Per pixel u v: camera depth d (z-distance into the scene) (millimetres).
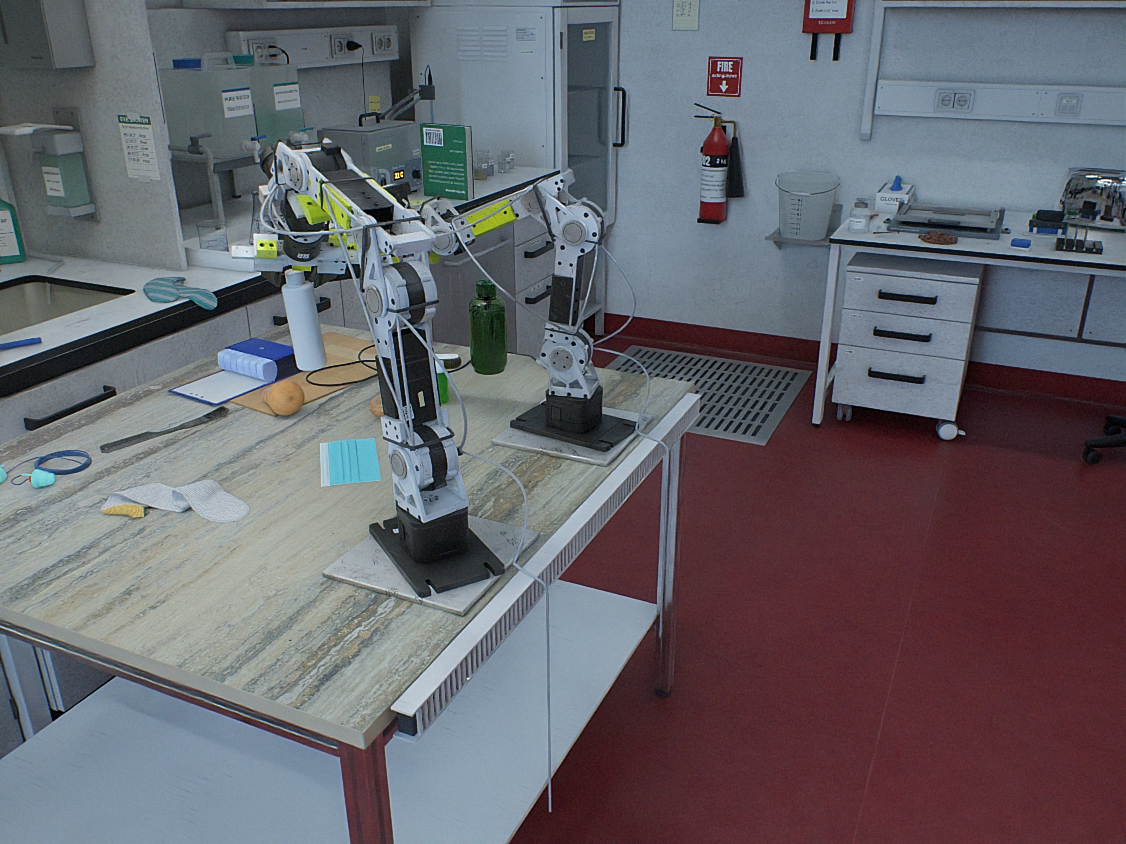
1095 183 3517
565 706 1955
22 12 2209
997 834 1949
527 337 3939
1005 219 3738
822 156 4120
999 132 3812
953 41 3764
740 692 2347
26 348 1924
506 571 1375
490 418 1874
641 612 2253
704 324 4621
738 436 3699
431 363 1332
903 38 3831
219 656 1199
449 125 3278
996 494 3277
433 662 1192
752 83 4130
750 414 3894
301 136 3033
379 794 1159
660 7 4173
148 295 2246
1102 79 3608
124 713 1937
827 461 3510
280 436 1798
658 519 3122
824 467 3466
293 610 1288
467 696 1983
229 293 2345
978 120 3827
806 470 3444
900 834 1949
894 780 2083
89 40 2304
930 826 1967
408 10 4308
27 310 2451
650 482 3360
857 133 4029
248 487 1611
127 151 2388
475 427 1835
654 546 2969
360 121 3237
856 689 2356
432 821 1683
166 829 1667
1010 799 2033
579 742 2190
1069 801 2028
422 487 1338
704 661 2456
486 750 1841
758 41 4059
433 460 1323
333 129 3191
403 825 1675
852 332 3621
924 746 2177
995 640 2535
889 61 3882
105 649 1232
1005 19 3666
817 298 4350
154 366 2201
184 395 1965
